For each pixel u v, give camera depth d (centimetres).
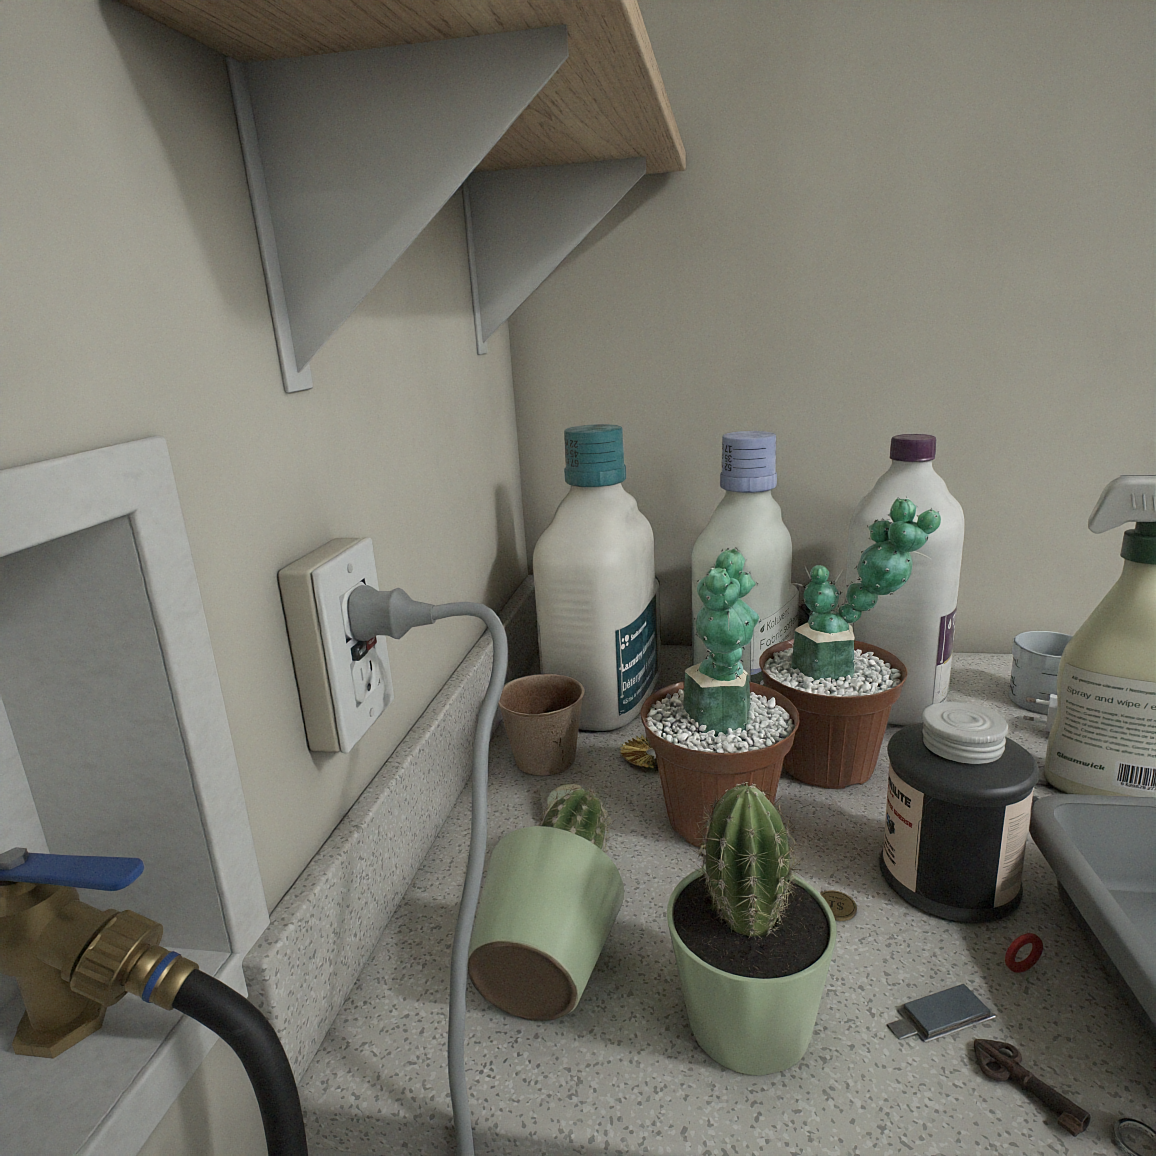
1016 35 72.7
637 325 86.5
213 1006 34.2
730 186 80.6
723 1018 41.4
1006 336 80.4
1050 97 73.7
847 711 62.7
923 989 47.6
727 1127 40.4
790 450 87.8
